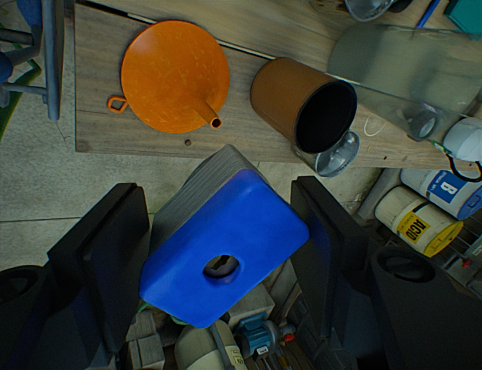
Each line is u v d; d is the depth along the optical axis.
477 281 2.151
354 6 0.321
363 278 0.055
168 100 0.271
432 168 0.735
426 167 0.715
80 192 1.245
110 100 0.288
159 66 0.263
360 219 2.665
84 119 0.291
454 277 2.281
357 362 0.056
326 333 0.066
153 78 0.267
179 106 0.271
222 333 1.933
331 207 0.067
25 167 1.085
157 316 2.082
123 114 0.306
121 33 0.263
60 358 0.051
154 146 0.344
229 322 2.153
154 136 0.336
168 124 0.310
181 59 0.265
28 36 0.274
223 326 1.997
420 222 2.109
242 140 0.399
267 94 0.324
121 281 0.068
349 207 2.431
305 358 2.734
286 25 0.331
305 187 0.081
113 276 0.064
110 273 0.062
